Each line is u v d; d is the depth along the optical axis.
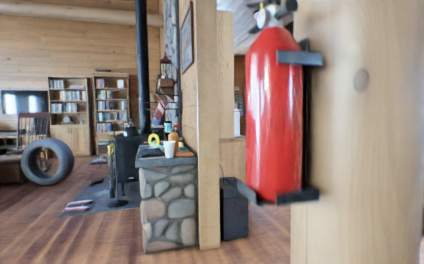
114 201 2.790
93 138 6.166
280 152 0.409
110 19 4.662
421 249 1.801
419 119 0.403
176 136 1.882
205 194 1.803
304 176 0.467
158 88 2.938
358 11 0.396
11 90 5.535
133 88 6.353
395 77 0.388
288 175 0.414
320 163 0.453
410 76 0.387
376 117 0.396
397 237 0.409
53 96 5.783
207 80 1.747
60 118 5.897
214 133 1.790
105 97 5.936
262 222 2.273
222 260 1.700
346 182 0.422
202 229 1.816
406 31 0.382
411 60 0.385
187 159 1.797
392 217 0.406
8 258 1.758
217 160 1.811
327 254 0.453
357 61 0.402
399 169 0.399
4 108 5.522
